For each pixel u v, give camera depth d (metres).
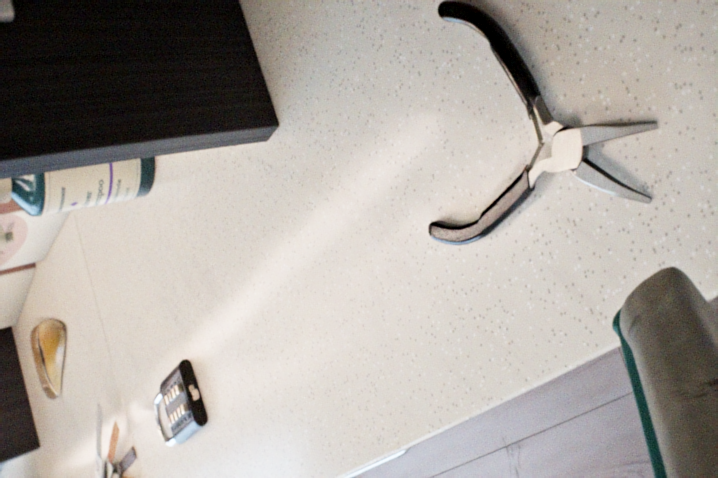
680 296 0.089
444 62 0.341
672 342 0.083
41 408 0.961
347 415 0.435
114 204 0.660
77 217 0.741
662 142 0.265
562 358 0.313
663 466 0.071
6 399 0.984
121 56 0.384
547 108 0.296
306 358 0.459
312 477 0.473
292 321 0.465
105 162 0.372
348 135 0.399
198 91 0.411
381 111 0.377
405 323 0.386
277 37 0.436
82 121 0.354
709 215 0.255
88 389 0.791
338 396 0.439
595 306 0.297
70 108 0.352
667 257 0.270
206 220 0.531
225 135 0.418
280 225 0.460
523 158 0.315
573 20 0.286
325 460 0.459
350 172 0.402
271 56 0.443
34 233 0.759
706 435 0.067
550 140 0.303
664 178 0.267
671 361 0.080
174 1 0.423
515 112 0.314
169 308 0.600
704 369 0.075
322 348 0.445
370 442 0.422
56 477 0.956
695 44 0.250
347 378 0.430
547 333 0.318
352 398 0.429
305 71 0.420
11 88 0.333
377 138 0.382
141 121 0.378
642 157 0.272
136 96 0.381
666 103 0.262
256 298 0.494
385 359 0.402
